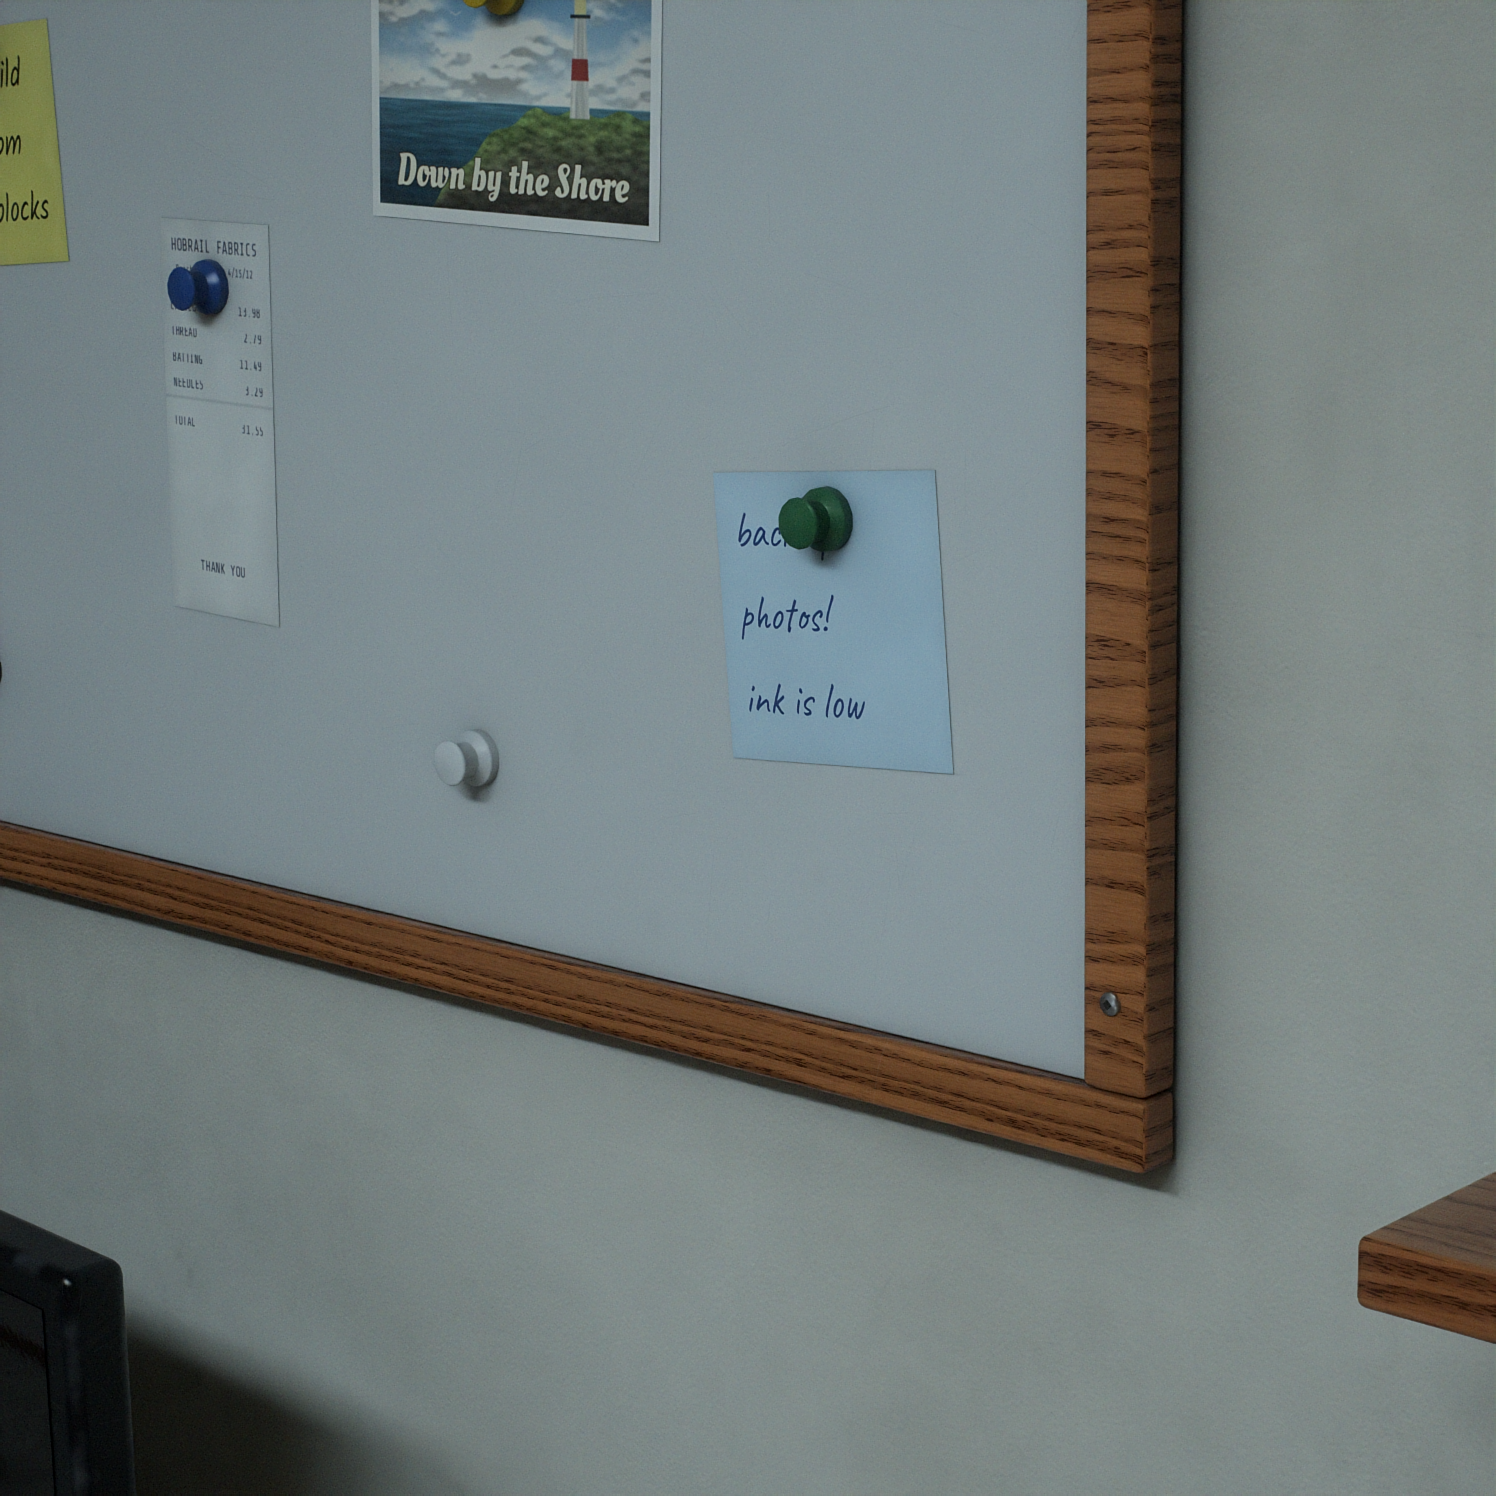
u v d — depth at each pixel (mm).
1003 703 1017
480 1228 1266
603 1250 1217
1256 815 973
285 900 1287
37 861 1408
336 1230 1332
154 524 1317
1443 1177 948
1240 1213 1002
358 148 1190
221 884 1316
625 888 1155
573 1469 1250
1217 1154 1005
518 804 1188
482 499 1174
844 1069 1084
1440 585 916
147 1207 1427
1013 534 1003
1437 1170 949
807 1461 1157
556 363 1135
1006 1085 1035
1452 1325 802
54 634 1380
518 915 1198
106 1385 1119
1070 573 990
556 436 1141
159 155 1275
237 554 1281
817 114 1031
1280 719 962
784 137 1043
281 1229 1359
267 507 1262
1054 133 967
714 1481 1194
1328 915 961
